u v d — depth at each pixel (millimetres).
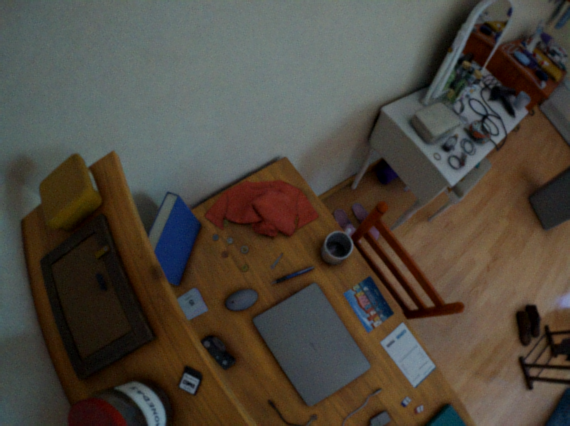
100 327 280
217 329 743
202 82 518
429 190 1090
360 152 1449
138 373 272
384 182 1755
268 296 786
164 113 525
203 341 672
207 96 561
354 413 647
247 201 892
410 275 1555
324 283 804
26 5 176
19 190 371
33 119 317
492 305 1462
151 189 702
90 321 282
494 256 1598
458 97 1070
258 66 569
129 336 277
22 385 183
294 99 752
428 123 957
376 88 951
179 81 480
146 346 287
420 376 683
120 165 400
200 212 883
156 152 604
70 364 264
